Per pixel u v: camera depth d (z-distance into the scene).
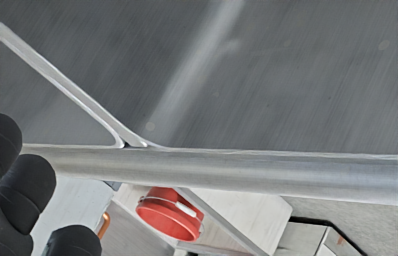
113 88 0.784
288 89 0.720
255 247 3.264
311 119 0.676
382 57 0.663
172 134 0.795
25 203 0.199
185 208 3.248
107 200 2.851
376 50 0.673
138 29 0.802
